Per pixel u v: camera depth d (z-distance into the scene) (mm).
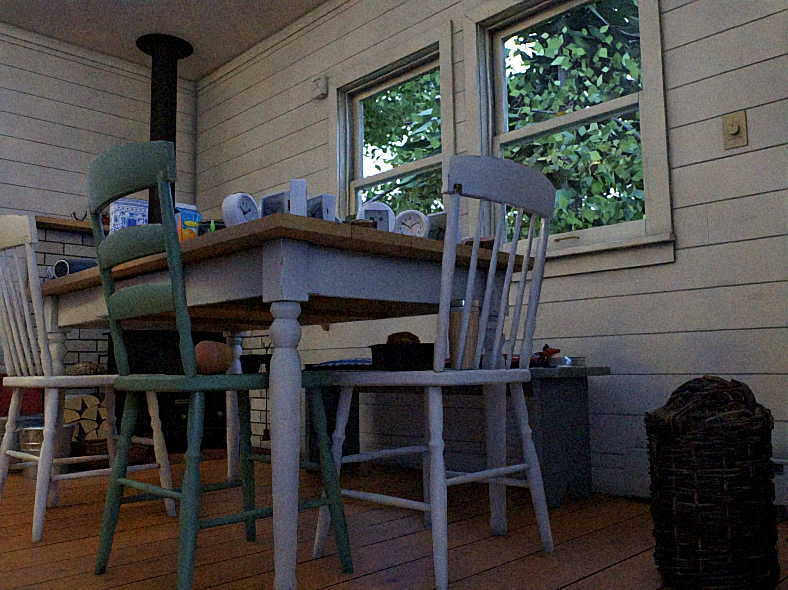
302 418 3698
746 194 2144
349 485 2665
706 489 1341
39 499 1884
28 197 3956
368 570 1548
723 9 2230
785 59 2088
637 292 2380
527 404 2675
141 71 4504
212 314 2176
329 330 3580
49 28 3998
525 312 2709
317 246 1485
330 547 1750
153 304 1403
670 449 1389
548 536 1672
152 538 1875
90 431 3535
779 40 2103
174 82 4197
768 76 2119
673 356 2276
